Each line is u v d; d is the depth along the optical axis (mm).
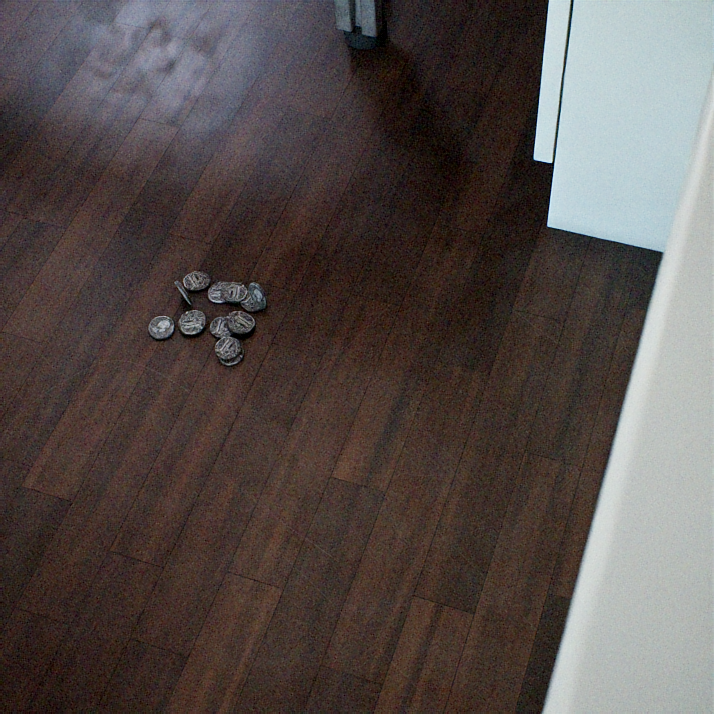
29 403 1066
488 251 1145
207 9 1381
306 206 1191
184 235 1176
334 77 1302
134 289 1138
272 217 1185
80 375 1082
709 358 158
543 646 911
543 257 1138
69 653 925
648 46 957
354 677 903
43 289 1144
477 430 1027
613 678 133
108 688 907
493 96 1272
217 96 1293
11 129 1278
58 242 1178
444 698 890
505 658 906
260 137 1252
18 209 1207
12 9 1398
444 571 951
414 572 952
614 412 1031
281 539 975
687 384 156
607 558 142
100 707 899
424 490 995
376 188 1201
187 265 1153
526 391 1049
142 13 1383
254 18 1368
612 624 137
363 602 939
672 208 1086
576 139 1060
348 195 1197
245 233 1174
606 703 132
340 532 976
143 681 909
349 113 1267
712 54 943
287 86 1297
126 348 1097
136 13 1383
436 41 1329
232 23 1364
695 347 159
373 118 1261
